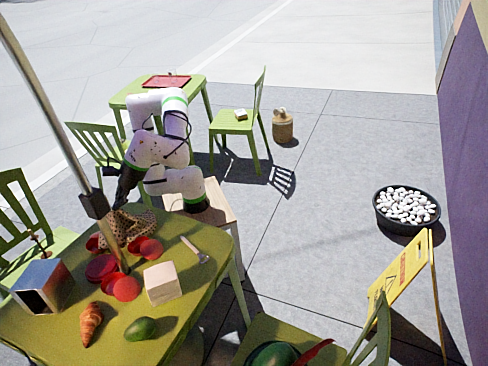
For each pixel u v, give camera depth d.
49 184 3.110
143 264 1.324
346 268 2.063
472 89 2.358
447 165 2.641
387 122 3.449
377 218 2.321
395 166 2.843
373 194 2.584
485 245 1.601
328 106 3.878
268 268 2.112
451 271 1.989
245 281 2.051
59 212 2.767
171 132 1.366
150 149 1.232
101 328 1.124
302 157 3.083
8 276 1.702
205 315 1.898
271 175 2.903
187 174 1.688
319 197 2.611
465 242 1.880
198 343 1.708
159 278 1.133
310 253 2.178
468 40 2.865
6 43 0.783
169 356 1.047
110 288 1.242
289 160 3.064
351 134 3.328
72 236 1.884
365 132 3.333
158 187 1.684
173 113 1.460
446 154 2.750
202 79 2.956
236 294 1.546
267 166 3.019
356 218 2.395
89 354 1.060
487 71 2.129
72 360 1.054
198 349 1.684
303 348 1.272
